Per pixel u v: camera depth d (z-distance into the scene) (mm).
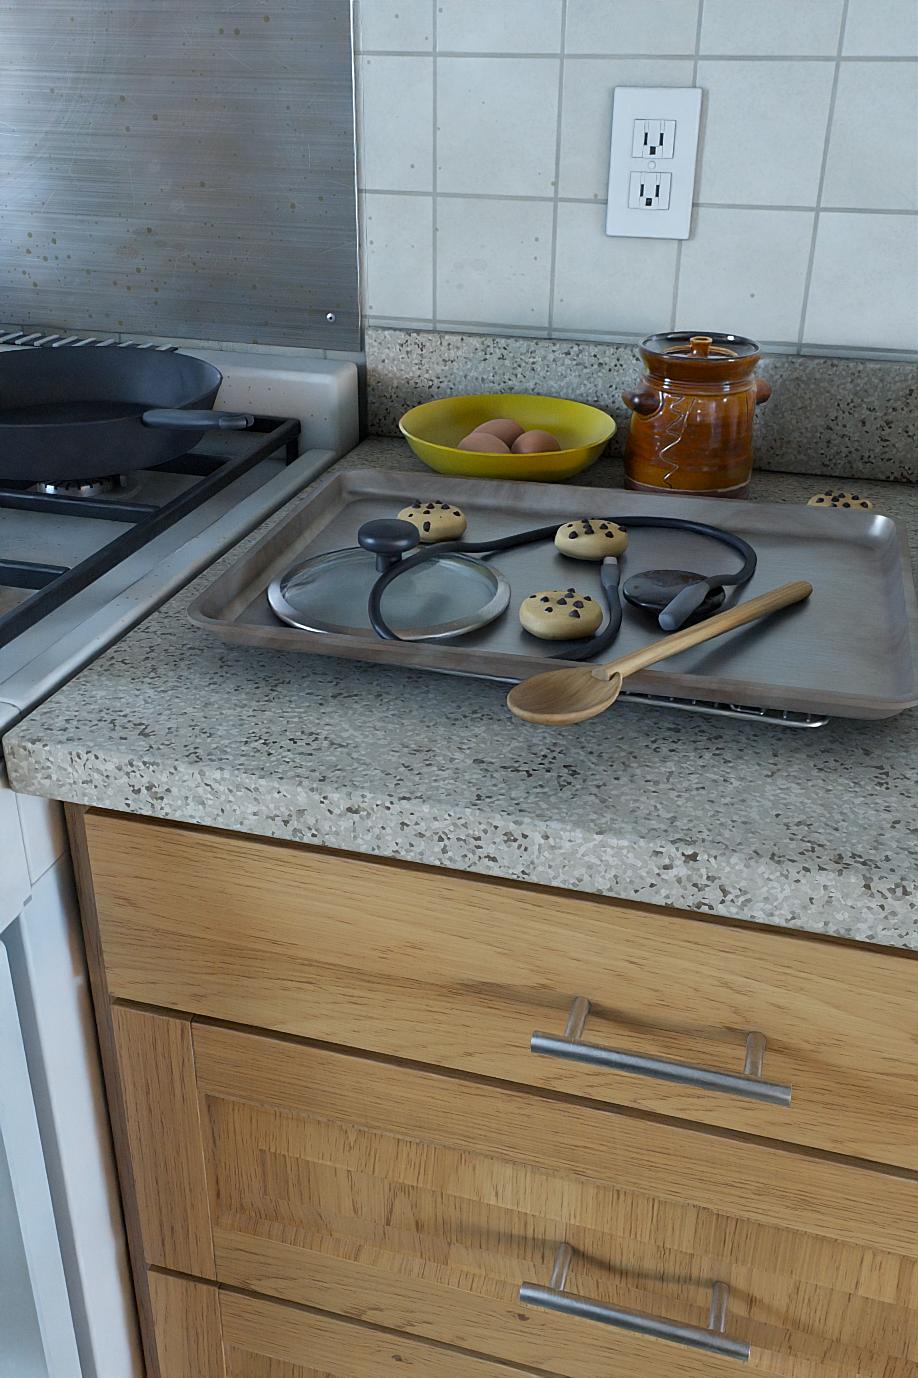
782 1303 803
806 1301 796
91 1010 898
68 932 853
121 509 988
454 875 732
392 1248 893
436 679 803
